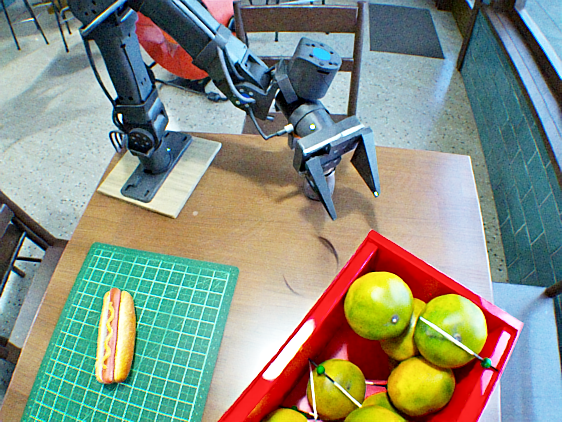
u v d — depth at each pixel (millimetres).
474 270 574
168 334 540
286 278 588
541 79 1192
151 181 693
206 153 741
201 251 624
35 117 2107
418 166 708
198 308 563
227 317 554
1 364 1211
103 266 613
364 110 1918
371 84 2049
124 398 484
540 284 1073
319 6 933
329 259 603
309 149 475
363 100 1967
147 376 503
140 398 484
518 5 1449
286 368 353
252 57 495
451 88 2013
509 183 1391
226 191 696
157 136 614
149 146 623
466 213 639
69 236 1554
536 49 1280
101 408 474
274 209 666
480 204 1534
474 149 1725
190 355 520
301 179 703
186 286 585
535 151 1187
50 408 471
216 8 1571
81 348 528
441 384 351
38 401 476
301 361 406
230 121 1920
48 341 537
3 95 2332
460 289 376
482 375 329
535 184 1174
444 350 332
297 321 546
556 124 1045
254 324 547
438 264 585
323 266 596
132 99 546
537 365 722
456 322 333
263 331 540
